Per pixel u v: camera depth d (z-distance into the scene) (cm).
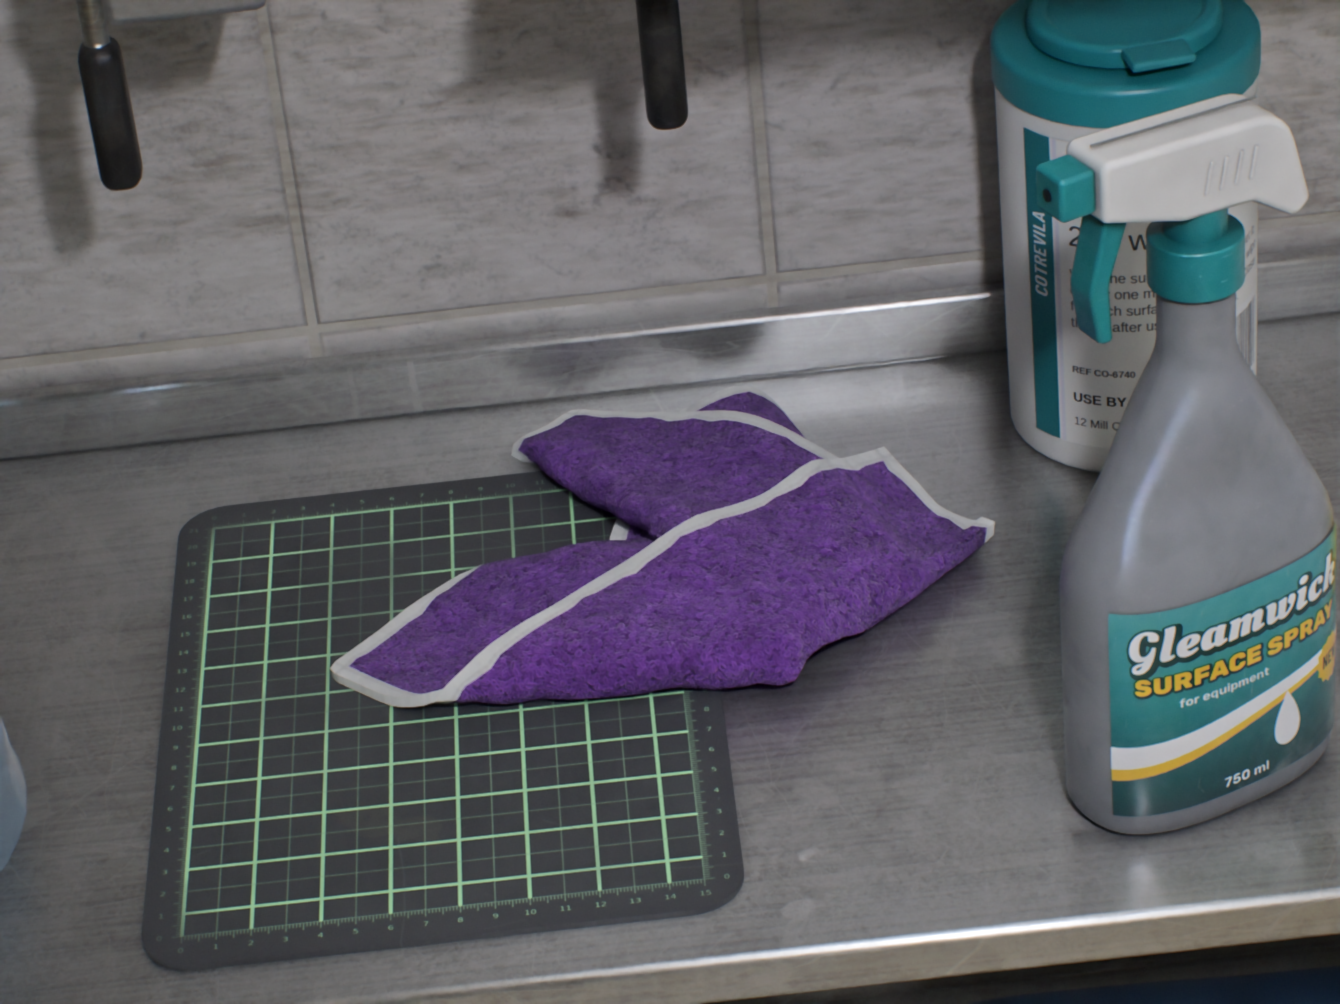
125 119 135.3
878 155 155.2
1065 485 149.8
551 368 158.3
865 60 152.7
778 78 153.0
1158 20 142.5
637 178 155.1
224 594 148.4
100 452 159.1
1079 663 127.1
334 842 134.0
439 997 126.9
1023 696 138.0
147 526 153.7
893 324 158.1
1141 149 116.9
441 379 158.3
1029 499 149.2
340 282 157.0
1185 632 125.3
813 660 141.2
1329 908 127.1
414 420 158.9
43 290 156.3
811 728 137.5
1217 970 178.0
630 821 133.4
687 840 132.1
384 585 147.8
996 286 158.0
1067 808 132.0
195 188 154.1
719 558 141.8
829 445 154.1
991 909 127.7
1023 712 137.1
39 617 148.7
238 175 153.9
